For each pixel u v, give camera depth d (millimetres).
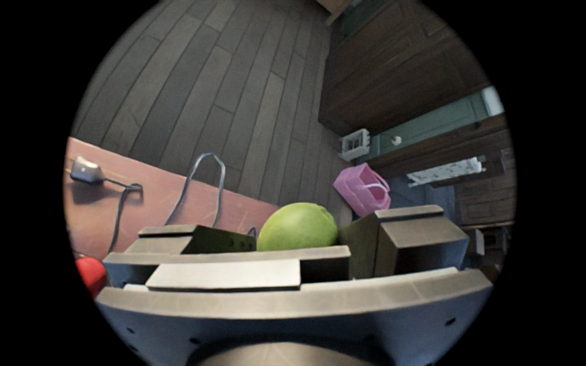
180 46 1128
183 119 1074
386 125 1566
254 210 400
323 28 2045
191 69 1147
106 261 55
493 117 945
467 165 1705
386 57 1158
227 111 1238
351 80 1410
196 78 1155
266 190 1280
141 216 292
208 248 83
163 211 311
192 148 1075
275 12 1671
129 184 286
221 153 1165
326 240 138
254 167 1264
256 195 1235
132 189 282
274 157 1363
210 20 1279
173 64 1088
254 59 1430
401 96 1272
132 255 58
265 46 1516
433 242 55
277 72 1530
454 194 3425
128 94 928
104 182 270
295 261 51
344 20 1881
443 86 1112
